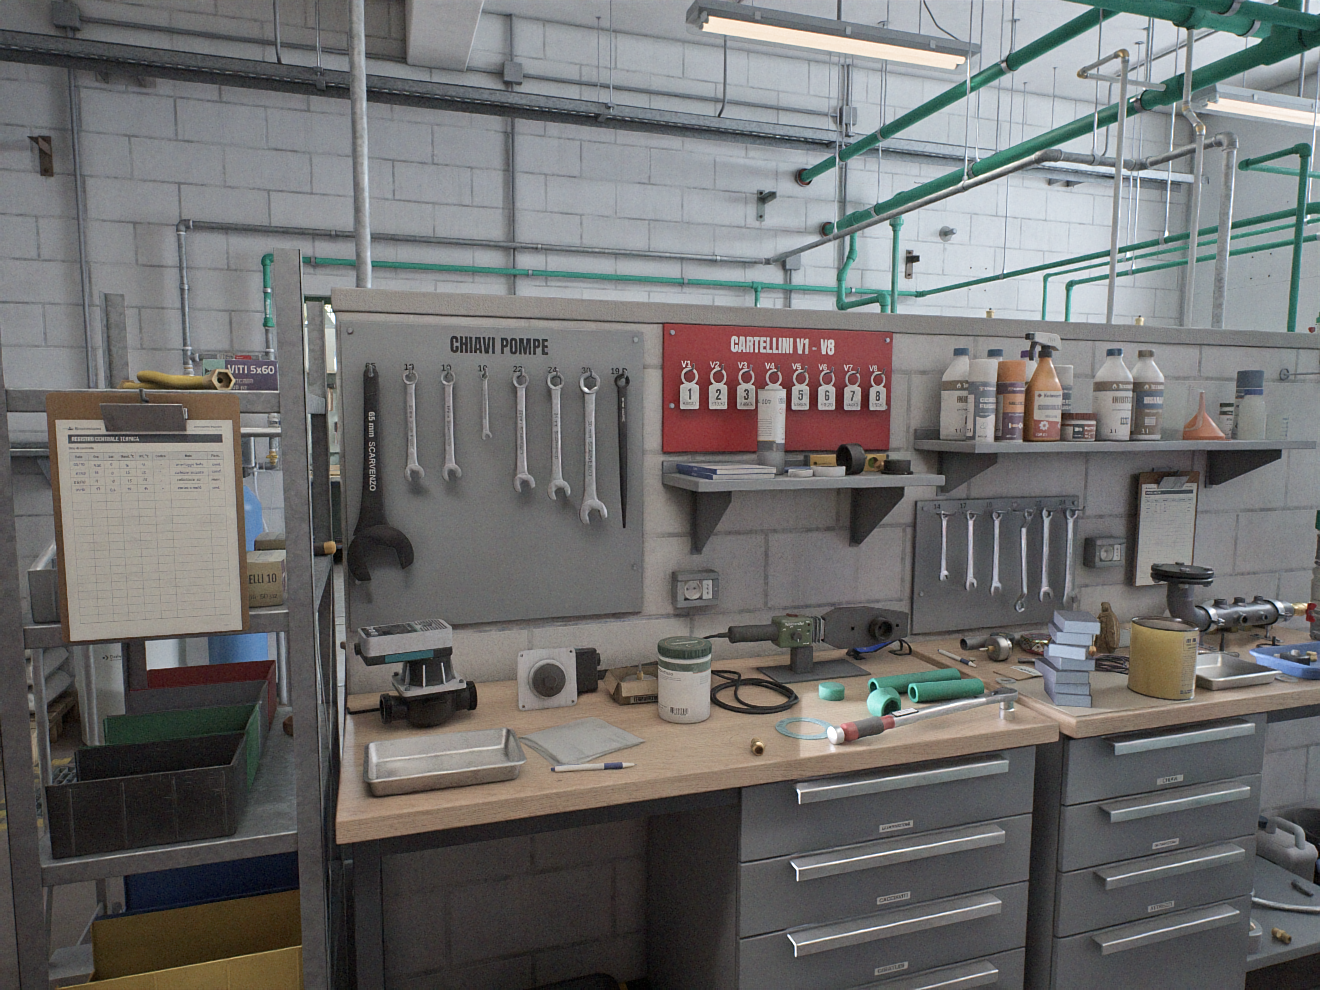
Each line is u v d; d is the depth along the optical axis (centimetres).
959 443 203.7
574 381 190.4
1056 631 176.9
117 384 165.5
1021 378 203.6
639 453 196.8
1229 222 275.4
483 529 187.4
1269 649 209.8
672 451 199.3
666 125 463.5
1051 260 569.7
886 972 165.1
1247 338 252.8
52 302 396.6
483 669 191.7
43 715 193.7
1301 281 529.3
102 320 161.2
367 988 133.8
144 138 401.5
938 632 229.5
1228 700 182.0
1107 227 581.4
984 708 175.7
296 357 120.2
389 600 182.6
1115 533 245.3
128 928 139.0
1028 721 168.3
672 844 188.2
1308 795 282.5
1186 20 272.6
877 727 157.4
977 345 224.2
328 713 177.1
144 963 140.2
